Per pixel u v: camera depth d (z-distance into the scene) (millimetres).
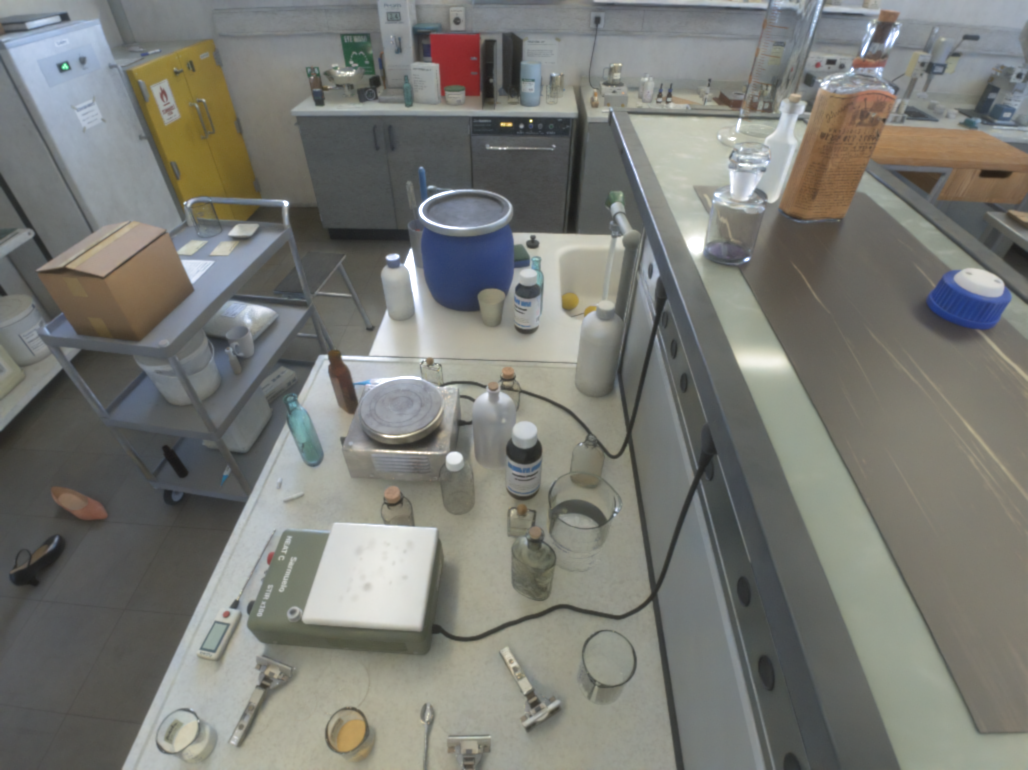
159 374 1593
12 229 2204
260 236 1891
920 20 2981
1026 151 2803
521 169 3167
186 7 3179
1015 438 310
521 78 2911
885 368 360
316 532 840
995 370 359
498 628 795
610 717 709
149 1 3159
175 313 1526
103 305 1350
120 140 2520
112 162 2479
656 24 3099
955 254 490
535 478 936
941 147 2302
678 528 615
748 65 3254
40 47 2038
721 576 558
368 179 3271
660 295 708
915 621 230
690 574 670
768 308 415
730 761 511
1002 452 302
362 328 2880
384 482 1010
